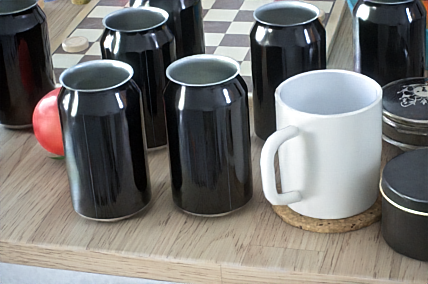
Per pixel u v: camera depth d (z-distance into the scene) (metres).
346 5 1.239
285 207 0.861
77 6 1.299
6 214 0.888
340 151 0.807
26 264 0.859
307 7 0.940
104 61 0.858
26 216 0.884
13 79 0.988
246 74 1.073
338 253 0.811
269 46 0.907
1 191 0.922
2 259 0.863
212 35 1.166
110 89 0.815
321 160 0.811
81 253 0.839
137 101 0.832
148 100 0.935
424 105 0.886
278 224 0.851
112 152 0.831
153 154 0.963
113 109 0.816
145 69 0.921
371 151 0.821
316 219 0.843
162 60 0.926
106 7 1.259
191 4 0.972
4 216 0.885
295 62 0.909
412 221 0.780
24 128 1.022
